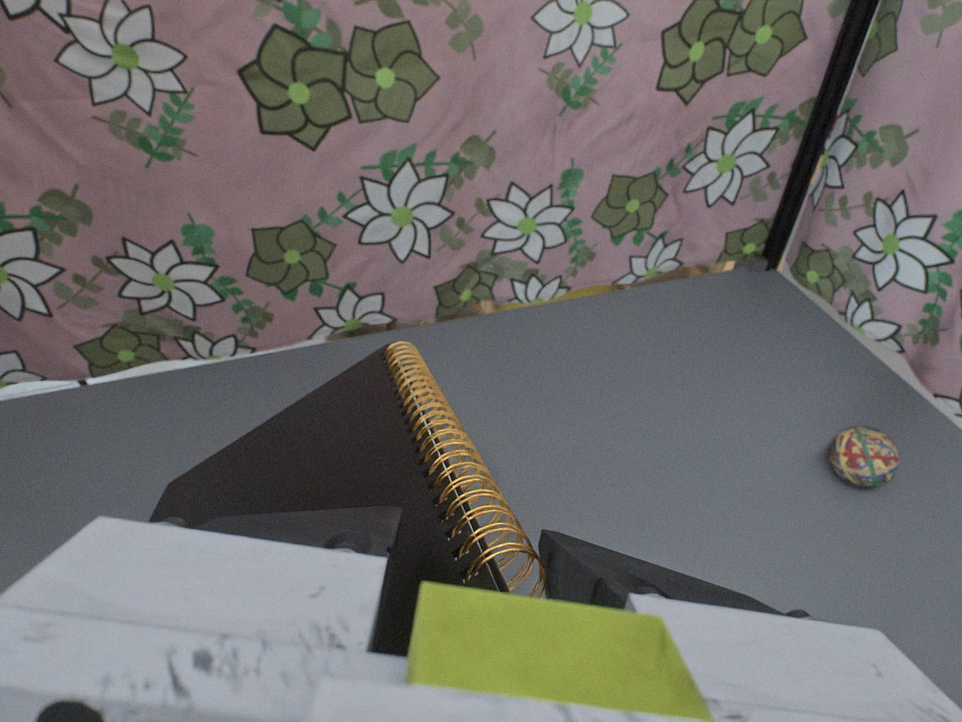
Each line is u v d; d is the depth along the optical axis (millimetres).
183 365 1032
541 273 746
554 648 57
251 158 571
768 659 79
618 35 583
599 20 571
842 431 543
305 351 713
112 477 575
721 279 804
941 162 572
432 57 550
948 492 536
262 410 639
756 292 779
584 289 1697
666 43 596
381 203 633
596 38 582
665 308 758
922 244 613
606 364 680
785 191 748
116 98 504
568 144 646
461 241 700
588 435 599
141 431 621
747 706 68
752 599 106
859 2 596
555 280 764
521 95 598
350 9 507
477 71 581
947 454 569
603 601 100
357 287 706
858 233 690
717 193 757
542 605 63
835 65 643
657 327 729
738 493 542
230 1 488
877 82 624
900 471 555
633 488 549
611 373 668
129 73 496
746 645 81
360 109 564
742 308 753
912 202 610
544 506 537
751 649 80
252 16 499
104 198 561
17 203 549
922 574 478
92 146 527
